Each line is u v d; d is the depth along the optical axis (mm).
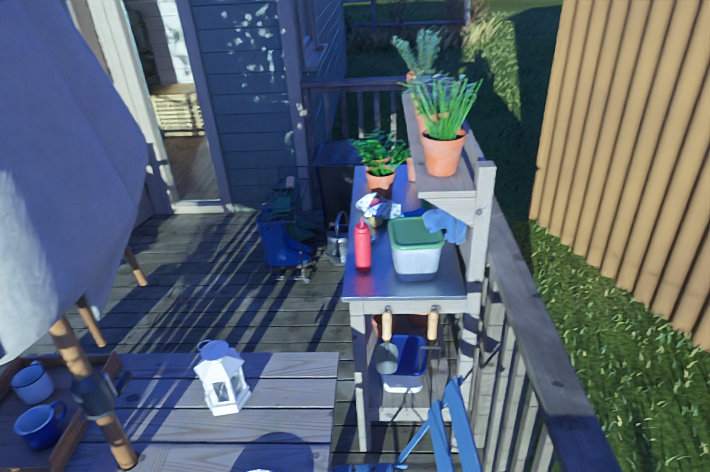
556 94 3036
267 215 2822
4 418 1274
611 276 2885
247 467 1123
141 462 1148
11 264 567
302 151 3450
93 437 1215
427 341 2006
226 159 3528
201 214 3756
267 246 2853
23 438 1157
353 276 1569
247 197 3695
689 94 2175
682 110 2220
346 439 1982
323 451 1149
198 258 3215
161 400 1305
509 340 1304
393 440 1967
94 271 696
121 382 1122
